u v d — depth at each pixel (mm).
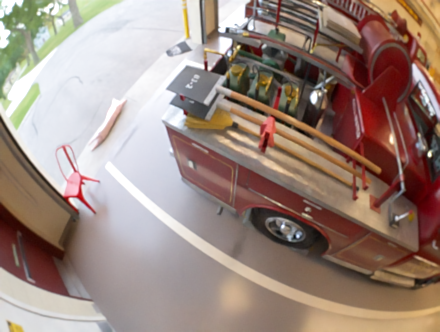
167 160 2515
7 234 545
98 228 1941
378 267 1040
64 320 675
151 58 4085
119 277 1646
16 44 6926
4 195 661
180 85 1140
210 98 1054
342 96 1497
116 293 1534
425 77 740
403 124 964
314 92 1208
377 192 909
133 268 1728
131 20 6222
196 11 3710
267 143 1030
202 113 1154
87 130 2901
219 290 1650
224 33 1534
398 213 784
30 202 1121
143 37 4914
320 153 952
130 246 1866
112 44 5028
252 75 1882
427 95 737
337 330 1198
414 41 2068
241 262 1806
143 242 1907
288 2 1753
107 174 2390
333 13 1256
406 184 816
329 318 1315
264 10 2008
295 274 1679
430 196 575
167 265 1783
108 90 3530
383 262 946
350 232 969
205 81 1152
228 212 2118
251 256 1836
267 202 1294
